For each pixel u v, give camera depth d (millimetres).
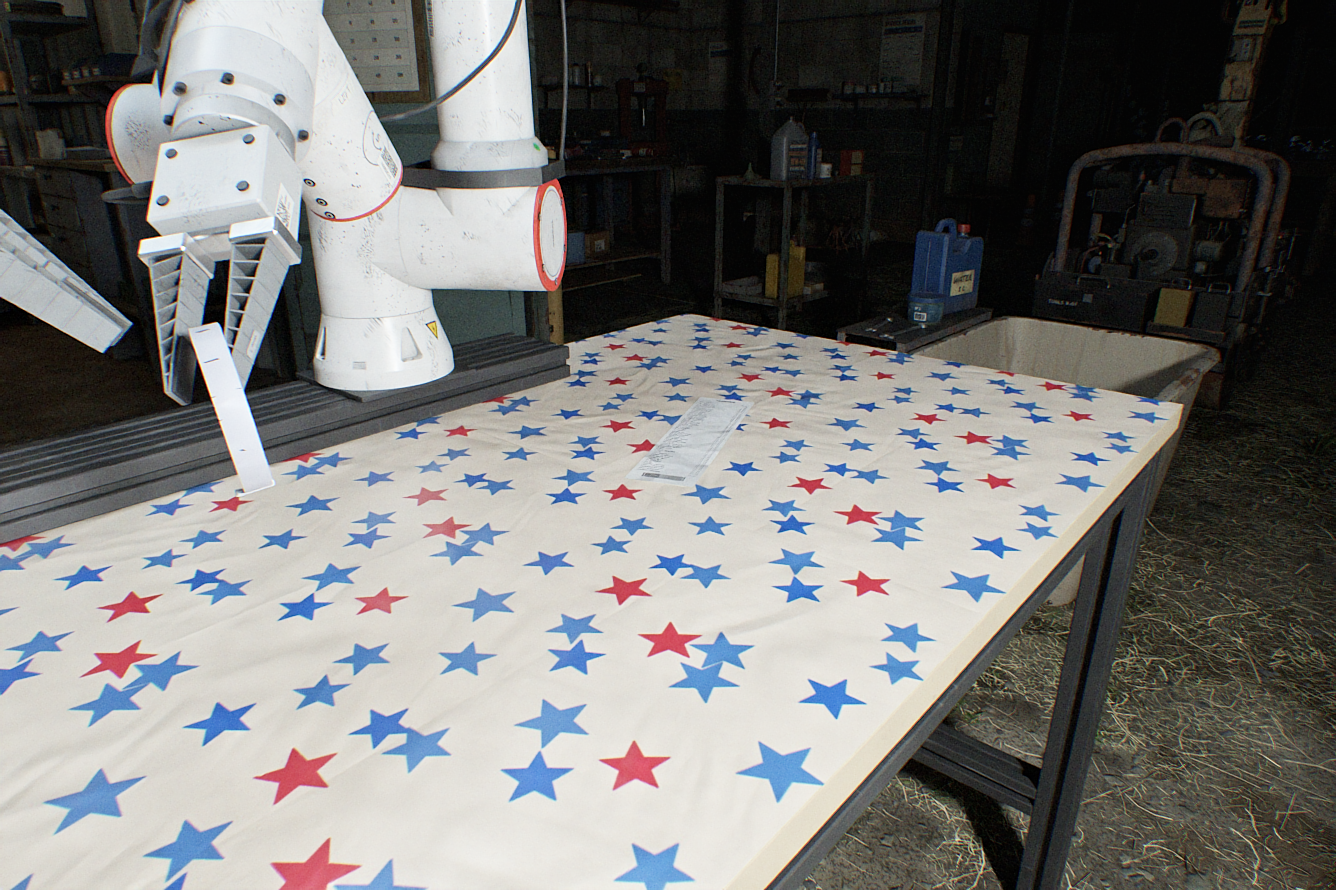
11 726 455
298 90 477
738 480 768
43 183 4129
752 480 768
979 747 1249
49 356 4206
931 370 1102
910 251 7448
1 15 3966
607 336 1279
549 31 7691
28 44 4920
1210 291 3002
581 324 4818
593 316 5013
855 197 8229
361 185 611
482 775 423
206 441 755
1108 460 810
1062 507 712
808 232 7805
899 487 752
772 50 5485
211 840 383
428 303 908
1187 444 3033
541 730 454
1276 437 3081
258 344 424
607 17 8136
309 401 859
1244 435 3118
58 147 4069
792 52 8263
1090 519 734
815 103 8244
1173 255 3190
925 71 7434
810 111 8307
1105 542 1019
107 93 4283
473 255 823
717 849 379
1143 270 3179
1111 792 1462
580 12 7888
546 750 440
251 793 411
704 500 728
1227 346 3029
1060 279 3322
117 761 431
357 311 860
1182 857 1329
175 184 438
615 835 387
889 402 978
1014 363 2733
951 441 859
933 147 7469
